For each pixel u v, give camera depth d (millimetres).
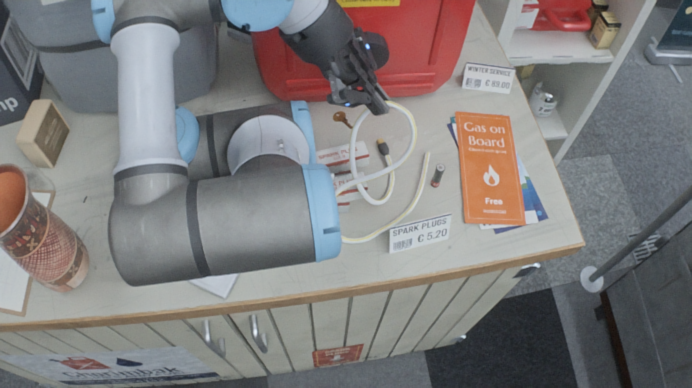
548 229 753
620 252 1462
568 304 1639
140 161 357
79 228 729
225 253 353
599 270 1600
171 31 395
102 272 697
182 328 871
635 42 2326
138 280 356
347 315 978
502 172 793
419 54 750
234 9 393
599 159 1938
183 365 1158
